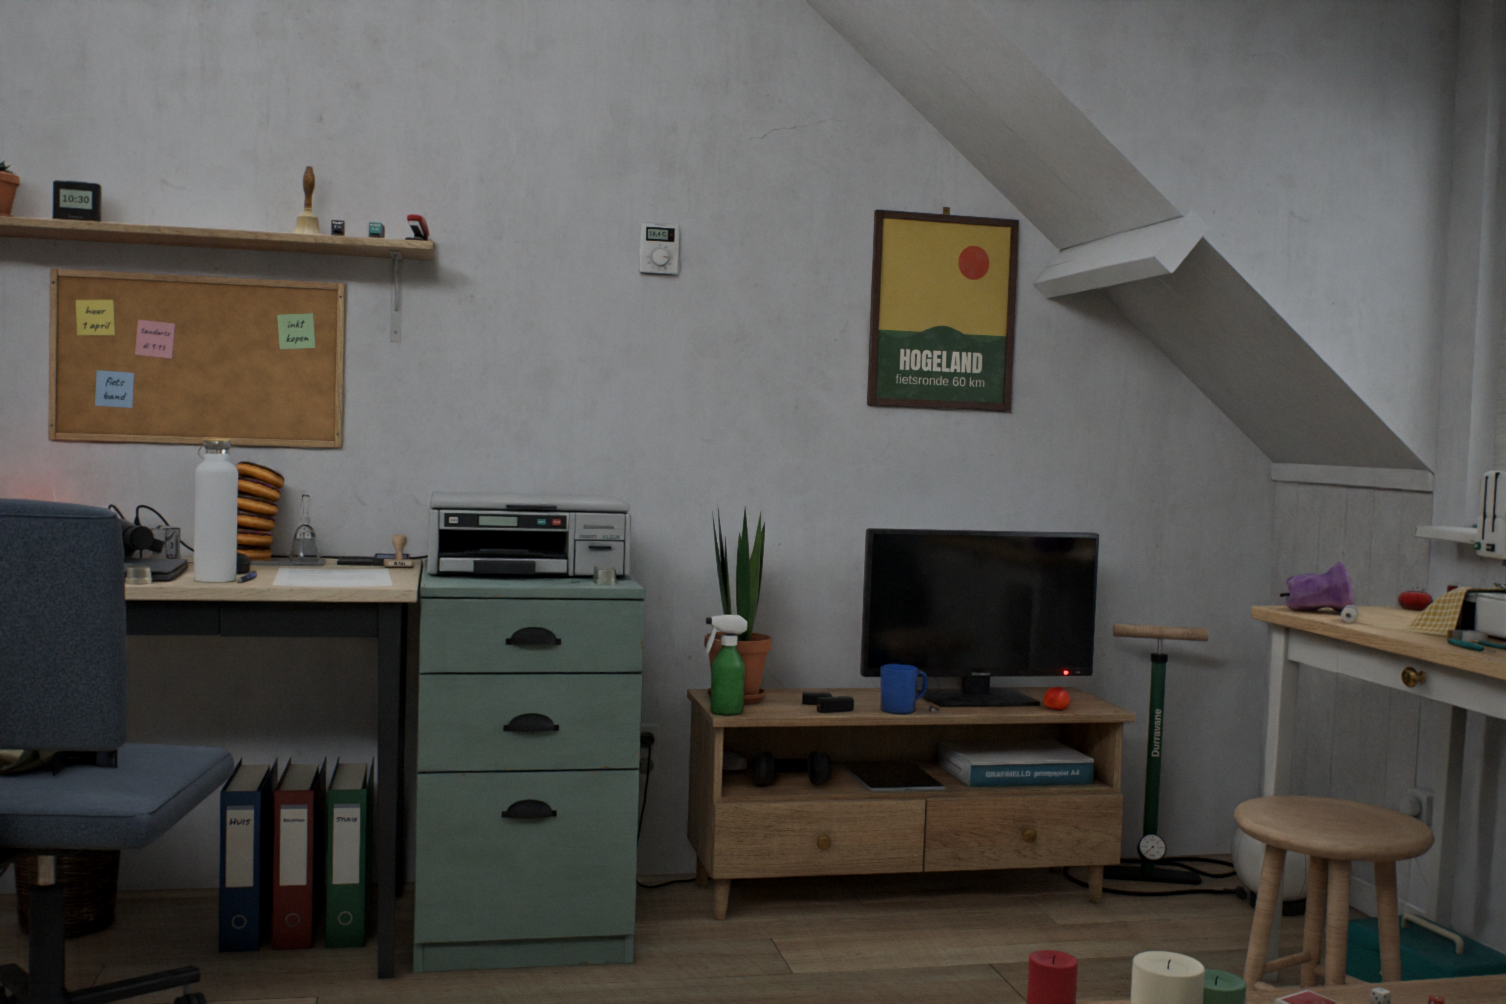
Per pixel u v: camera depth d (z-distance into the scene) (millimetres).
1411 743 3067
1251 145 2876
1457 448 2947
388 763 2606
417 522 3147
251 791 2721
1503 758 2796
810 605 3354
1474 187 2912
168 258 3002
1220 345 3237
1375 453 3134
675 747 3304
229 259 3029
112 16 2950
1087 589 3265
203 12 2988
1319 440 3283
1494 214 2895
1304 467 3455
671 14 3202
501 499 2823
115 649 1920
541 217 3166
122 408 2990
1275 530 3596
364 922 2782
